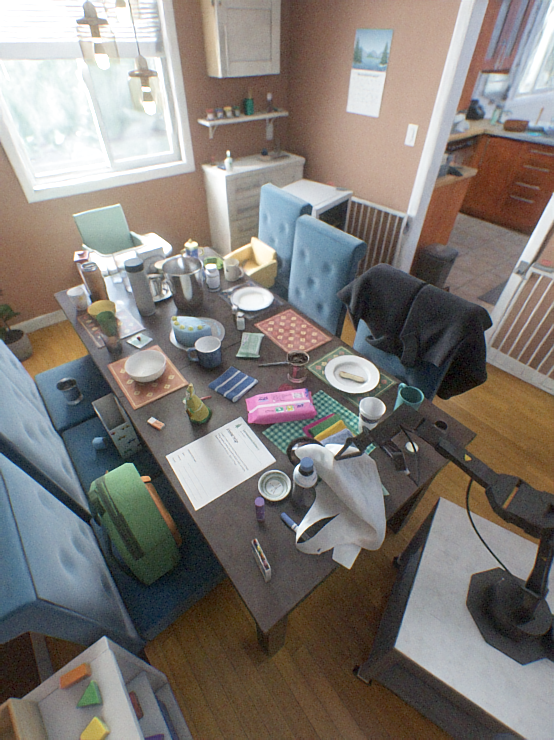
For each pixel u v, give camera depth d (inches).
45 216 97.06
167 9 88.83
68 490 47.48
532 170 150.76
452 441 33.00
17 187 90.16
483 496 72.80
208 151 114.28
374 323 61.27
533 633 33.93
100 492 37.90
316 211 94.83
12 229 94.20
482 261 145.54
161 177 109.83
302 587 34.65
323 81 107.58
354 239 68.39
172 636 55.86
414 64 86.45
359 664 53.58
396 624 49.98
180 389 53.28
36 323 110.30
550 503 29.01
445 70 81.37
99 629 34.09
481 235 163.59
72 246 105.13
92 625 32.91
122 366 56.48
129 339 61.63
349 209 108.39
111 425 60.58
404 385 49.44
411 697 45.02
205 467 43.91
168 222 118.90
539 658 34.88
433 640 36.08
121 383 53.81
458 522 44.63
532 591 32.77
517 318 88.05
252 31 97.00
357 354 59.23
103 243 92.27
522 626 34.31
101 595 36.56
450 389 60.53
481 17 76.23
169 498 52.15
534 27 179.32
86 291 72.54
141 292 63.16
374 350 64.73
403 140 96.17
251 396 52.37
